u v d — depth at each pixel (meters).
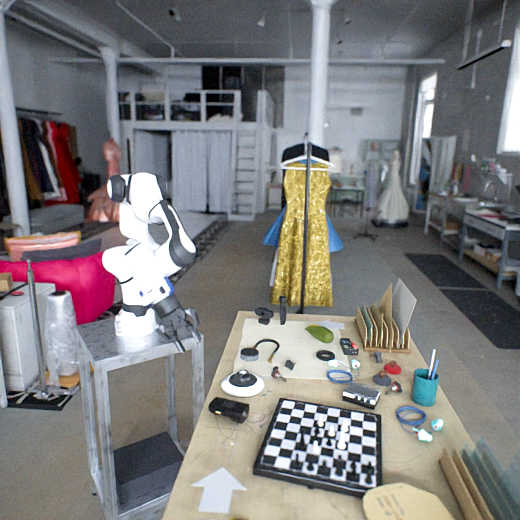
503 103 6.715
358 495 0.997
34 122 9.056
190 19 8.548
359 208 12.587
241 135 10.918
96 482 2.016
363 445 1.140
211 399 1.379
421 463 1.115
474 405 2.926
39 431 2.575
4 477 2.217
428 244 7.930
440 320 4.382
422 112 11.556
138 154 11.546
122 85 13.765
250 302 4.782
